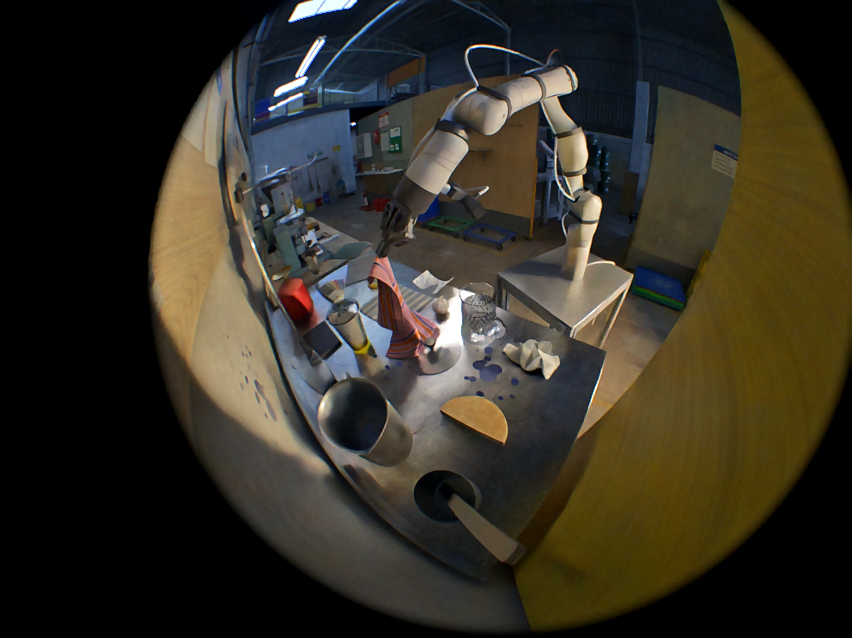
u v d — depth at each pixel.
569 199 0.704
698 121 1.209
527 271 0.884
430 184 0.347
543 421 0.388
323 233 1.266
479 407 0.386
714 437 0.076
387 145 3.502
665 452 0.125
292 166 4.144
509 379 0.472
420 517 0.206
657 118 1.459
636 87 4.330
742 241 0.120
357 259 0.879
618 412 0.339
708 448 0.074
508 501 0.252
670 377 0.203
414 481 0.266
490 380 0.468
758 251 0.093
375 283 0.716
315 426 0.262
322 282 0.735
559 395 0.437
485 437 0.354
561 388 0.451
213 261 0.144
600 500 0.169
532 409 0.411
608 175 5.663
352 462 0.264
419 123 2.905
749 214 0.108
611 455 0.245
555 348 0.546
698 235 1.787
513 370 0.492
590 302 0.737
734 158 1.140
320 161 5.079
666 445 0.131
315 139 4.521
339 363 0.455
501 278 0.856
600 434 0.369
